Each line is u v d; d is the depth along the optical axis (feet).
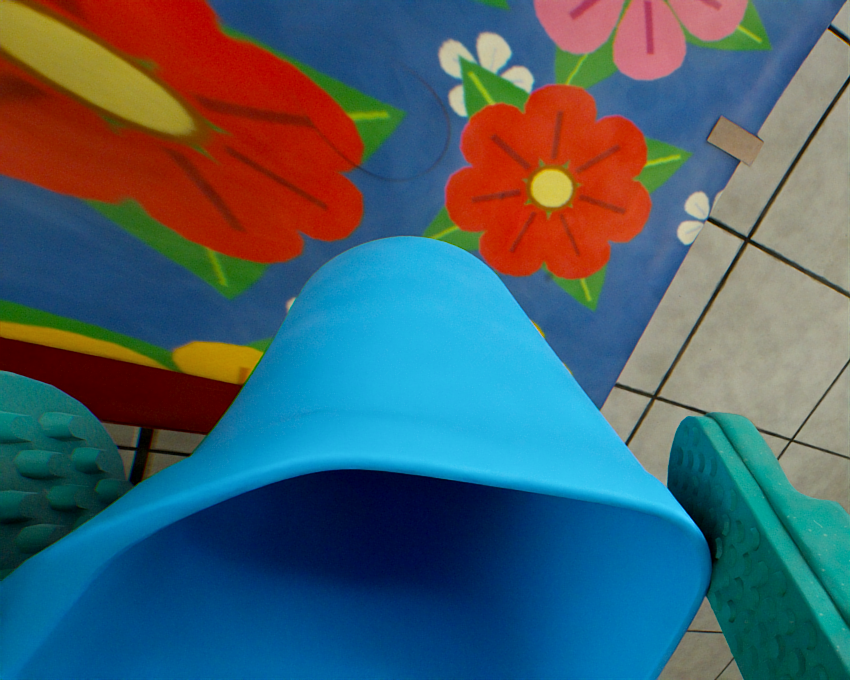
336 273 0.352
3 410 0.217
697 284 4.237
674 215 1.403
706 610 6.830
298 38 0.974
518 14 1.021
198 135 1.015
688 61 1.190
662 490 0.281
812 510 0.281
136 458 3.555
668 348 4.479
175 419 2.125
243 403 0.231
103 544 0.173
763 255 4.281
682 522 0.274
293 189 1.068
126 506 0.175
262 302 1.161
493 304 0.372
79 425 0.229
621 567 0.360
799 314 4.715
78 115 1.001
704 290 4.286
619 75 1.158
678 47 1.163
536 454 0.242
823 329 4.894
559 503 0.419
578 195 1.291
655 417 4.839
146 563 0.216
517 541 0.436
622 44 1.118
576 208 1.308
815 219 4.249
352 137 1.047
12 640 0.183
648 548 0.342
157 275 1.106
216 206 1.062
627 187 1.321
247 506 0.320
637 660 0.339
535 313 1.428
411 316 0.299
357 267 0.352
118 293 1.116
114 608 0.216
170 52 0.972
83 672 0.230
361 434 0.198
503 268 1.329
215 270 1.113
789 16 1.195
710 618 6.963
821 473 6.039
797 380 5.138
